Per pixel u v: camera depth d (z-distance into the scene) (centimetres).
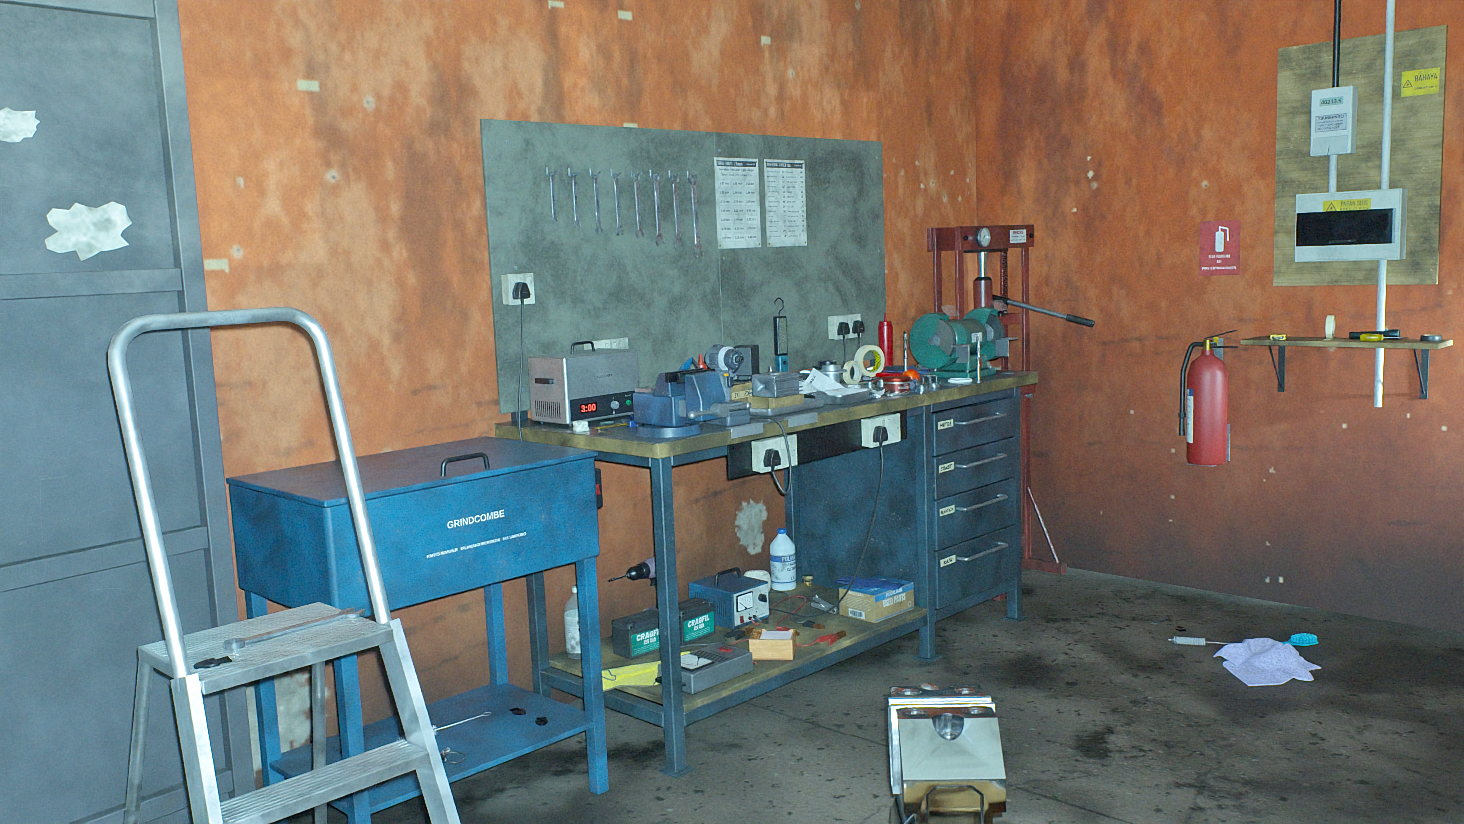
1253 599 450.8
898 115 472.2
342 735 259.8
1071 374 493.3
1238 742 325.2
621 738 345.2
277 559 268.8
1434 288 397.2
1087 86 472.8
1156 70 452.9
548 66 352.9
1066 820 285.5
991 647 409.6
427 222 328.0
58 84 205.4
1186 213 451.7
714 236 399.5
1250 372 442.5
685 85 391.6
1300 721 337.3
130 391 178.7
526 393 349.8
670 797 306.3
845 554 423.8
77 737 213.9
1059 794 299.1
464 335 338.7
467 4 332.3
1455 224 390.7
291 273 301.8
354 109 310.8
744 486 424.0
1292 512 438.3
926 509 392.5
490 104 339.7
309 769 284.9
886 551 410.7
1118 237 471.7
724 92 404.3
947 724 209.7
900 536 405.7
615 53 370.2
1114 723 341.3
